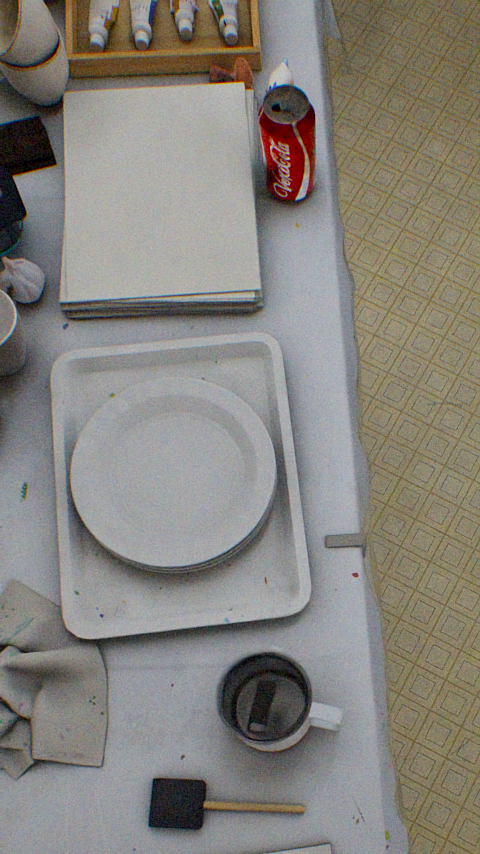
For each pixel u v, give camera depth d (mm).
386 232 1760
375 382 1674
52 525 822
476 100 1849
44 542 818
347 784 768
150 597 802
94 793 760
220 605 800
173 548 781
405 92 1850
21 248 898
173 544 787
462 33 1894
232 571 810
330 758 773
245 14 974
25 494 829
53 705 768
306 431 853
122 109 915
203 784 753
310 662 795
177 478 810
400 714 1512
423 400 1666
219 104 919
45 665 763
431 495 1617
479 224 1770
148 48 959
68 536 798
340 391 865
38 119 925
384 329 1704
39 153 914
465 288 1731
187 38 955
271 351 852
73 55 930
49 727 756
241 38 965
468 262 1747
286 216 916
